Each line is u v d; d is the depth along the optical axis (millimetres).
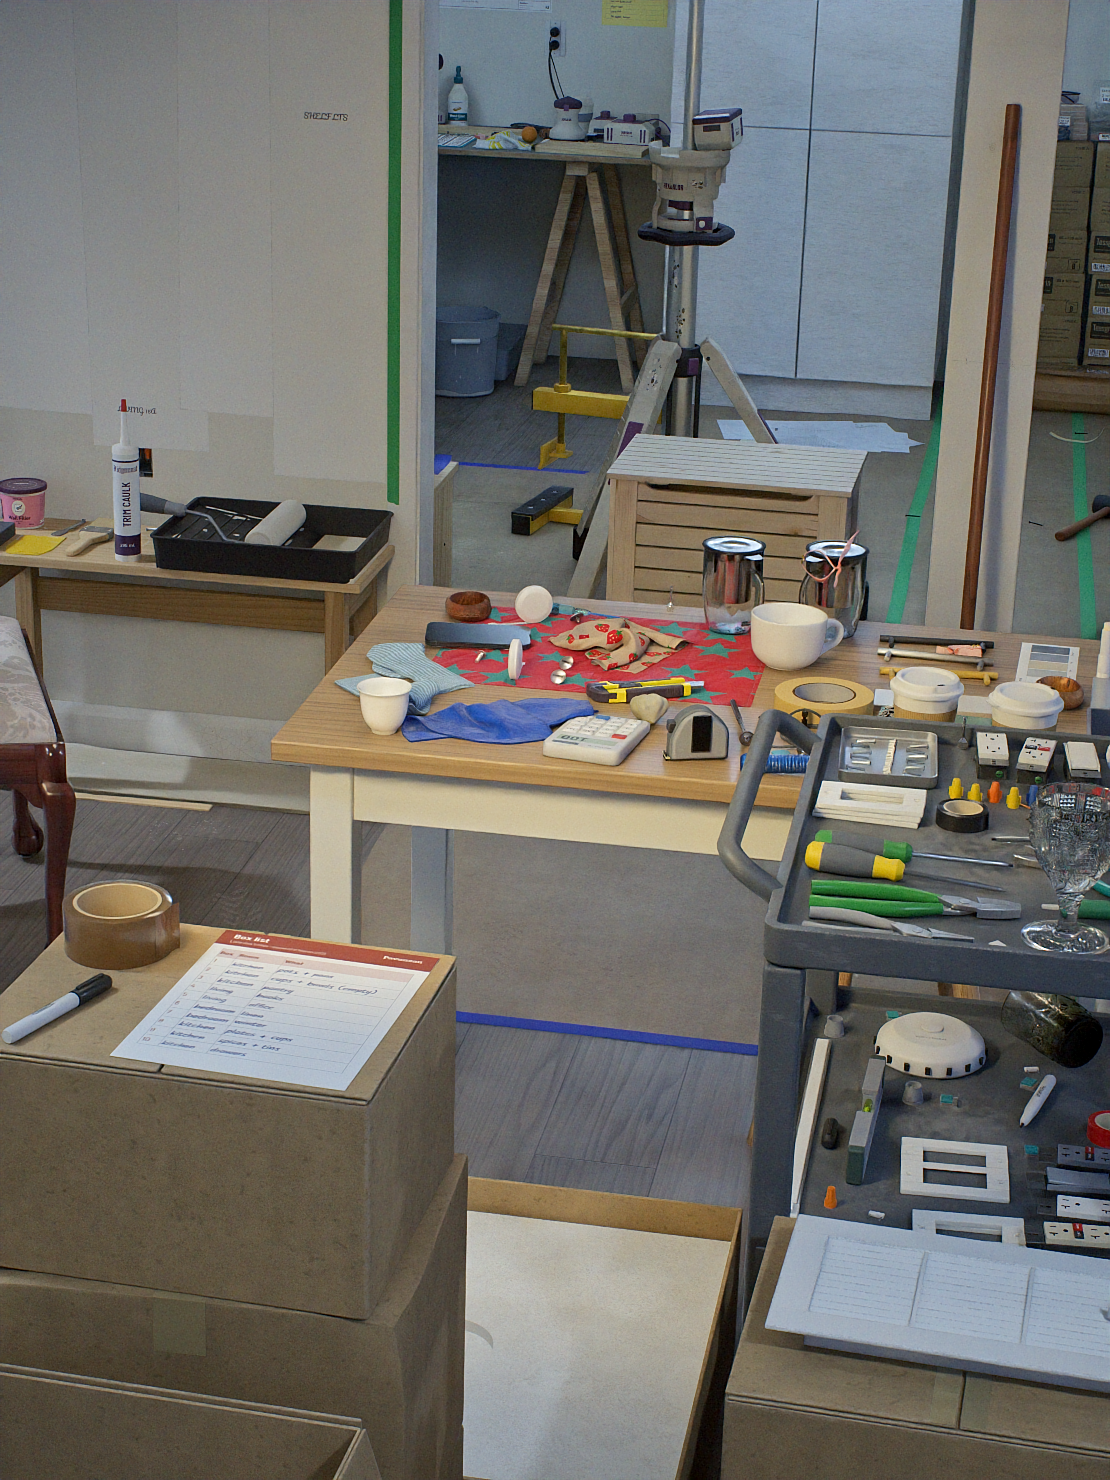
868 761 2991
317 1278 2323
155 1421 2235
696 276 6076
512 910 4683
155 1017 2382
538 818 3339
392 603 3866
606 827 3326
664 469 5718
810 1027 3160
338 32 4825
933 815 2868
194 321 5061
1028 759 2954
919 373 8222
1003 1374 2329
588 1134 3929
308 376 5056
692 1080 4099
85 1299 2367
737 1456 2314
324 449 5100
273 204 4956
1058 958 2483
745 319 8266
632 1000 4356
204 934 2554
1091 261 8466
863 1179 2825
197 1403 2221
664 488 6001
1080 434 8178
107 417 5160
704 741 3273
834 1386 2307
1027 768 2940
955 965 2505
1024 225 4677
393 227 4914
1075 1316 2369
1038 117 4611
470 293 9048
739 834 2650
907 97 7950
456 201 8950
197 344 5076
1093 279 8482
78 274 5073
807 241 8149
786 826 3281
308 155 4912
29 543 5052
